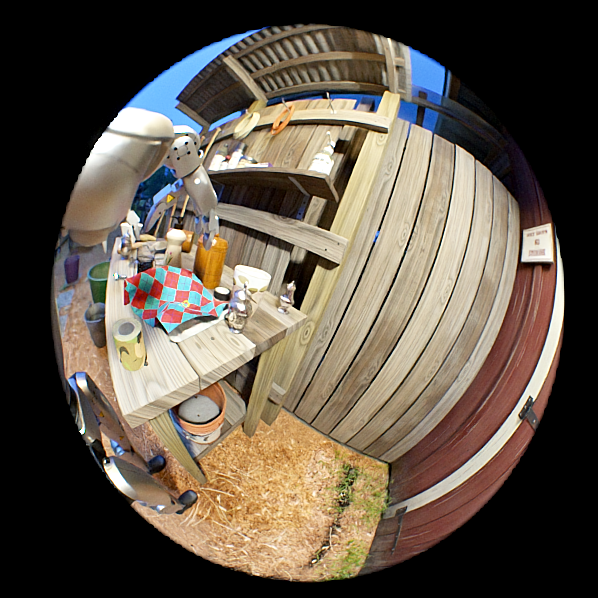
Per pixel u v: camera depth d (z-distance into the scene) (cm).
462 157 33.7
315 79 39.5
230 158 63.3
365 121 38.5
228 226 78.5
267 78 39.7
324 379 85.7
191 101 45.4
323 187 45.0
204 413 50.3
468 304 49.7
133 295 17.7
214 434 44.2
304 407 94.6
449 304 54.6
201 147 85.7
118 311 15.1
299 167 57.7
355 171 49.1
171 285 28.4
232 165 59.5
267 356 56.1
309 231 56.5
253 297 34.5
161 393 12.1
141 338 12.6
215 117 81.8
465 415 42.0
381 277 67.2
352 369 78.3
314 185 46.1
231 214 71.7
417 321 62.4
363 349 74.7
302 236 57.9
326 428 90.3
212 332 27.3
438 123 60.5
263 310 45.2
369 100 47.3
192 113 62.6
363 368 75.8
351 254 71.3
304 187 51.1
